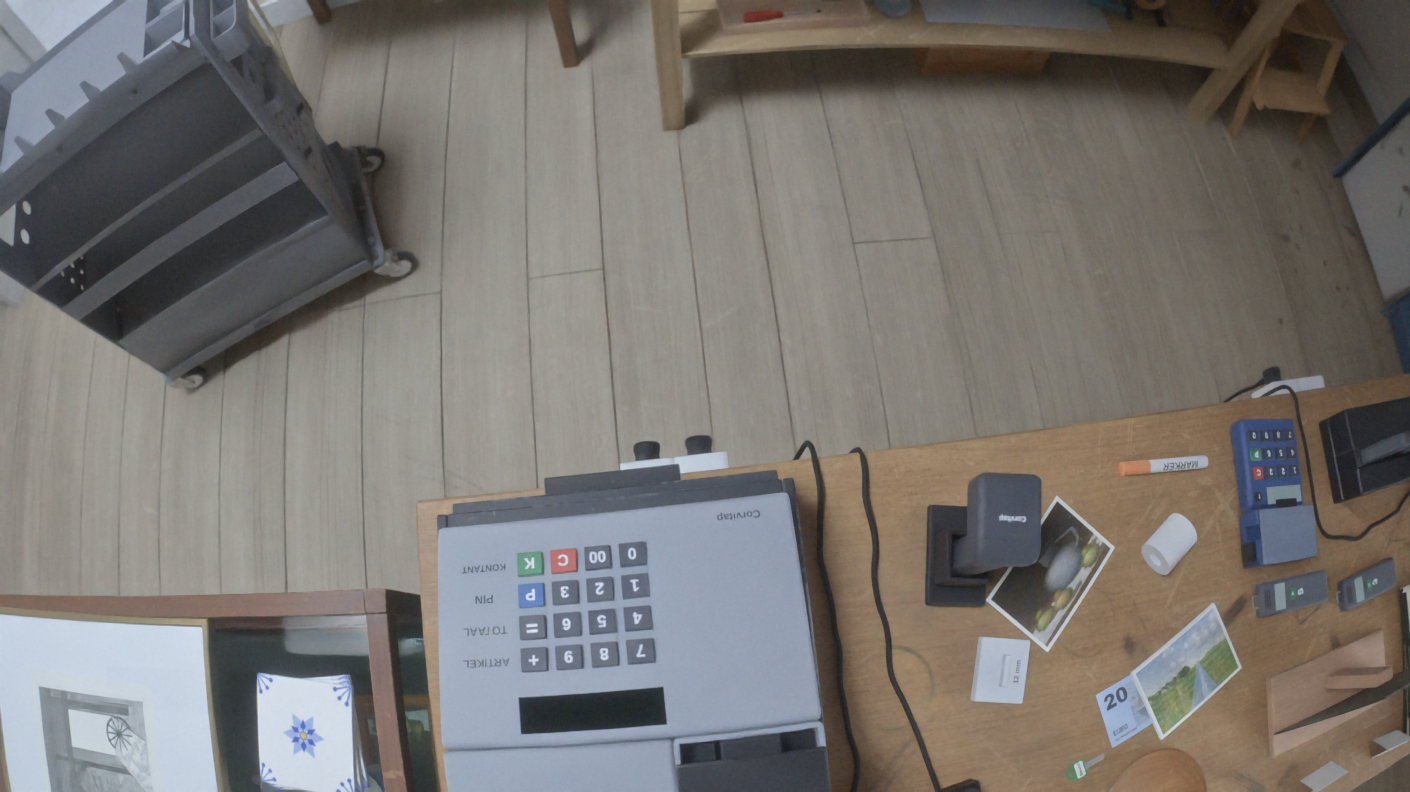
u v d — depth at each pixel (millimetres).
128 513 1820
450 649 706
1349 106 2170
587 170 2046
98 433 1880
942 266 1967
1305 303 1947
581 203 2021
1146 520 881
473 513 794
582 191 2030
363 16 2231
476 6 2218
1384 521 862
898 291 1950
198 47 1010
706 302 1946
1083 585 863
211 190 1491
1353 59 2192
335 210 1634
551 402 1886
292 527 1813
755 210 2009
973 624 856
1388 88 2041
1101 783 801
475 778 656
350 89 2148
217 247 1621
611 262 1976
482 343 1927
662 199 2020
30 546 1790
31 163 891
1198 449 903
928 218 2002
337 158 1940
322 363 1921
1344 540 864
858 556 878
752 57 2140
